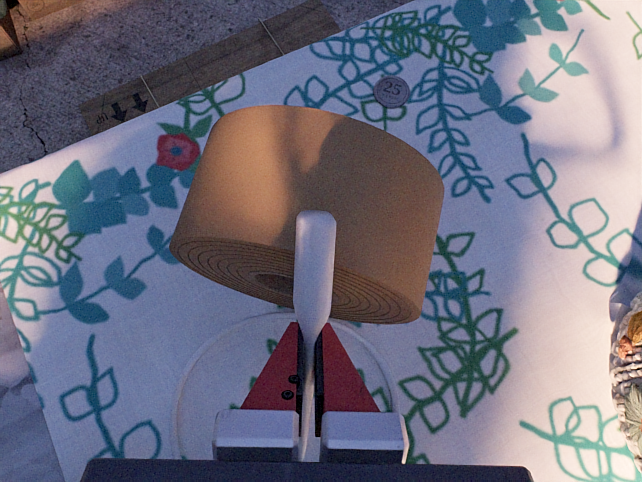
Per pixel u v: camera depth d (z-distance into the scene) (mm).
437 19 371
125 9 1337
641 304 284
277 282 271
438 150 343
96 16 1330
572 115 351
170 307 312
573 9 378
